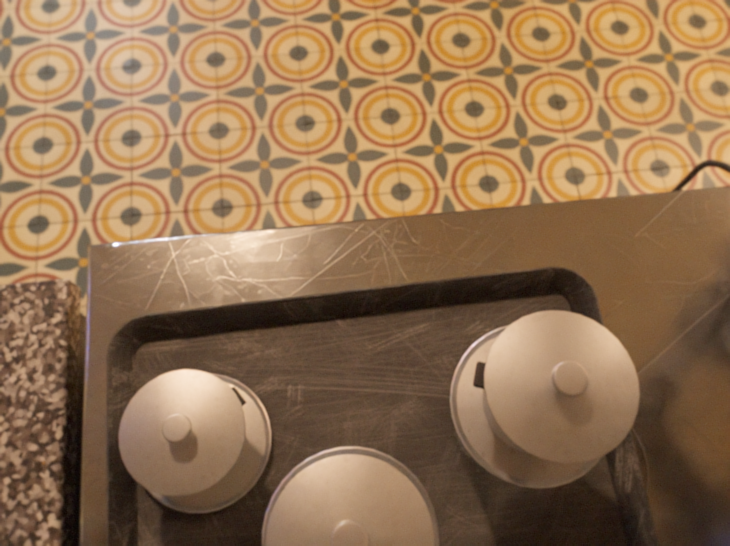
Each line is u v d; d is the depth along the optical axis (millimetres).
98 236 1497
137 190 1536
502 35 1698
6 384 549
